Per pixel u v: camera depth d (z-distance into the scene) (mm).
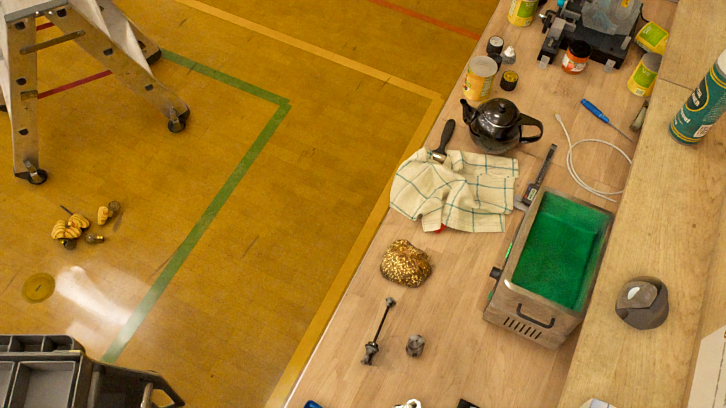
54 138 2650
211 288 2322
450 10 3138
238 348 2208
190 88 2817
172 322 2249
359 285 1424
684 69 1280
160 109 2585
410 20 3090
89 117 2714
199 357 2186
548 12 1914
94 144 2640
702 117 1108
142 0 3102
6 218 2443
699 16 1366
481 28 3079
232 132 2697
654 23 1802
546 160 1614
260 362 2185
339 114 2768
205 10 3078
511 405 1295
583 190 1579
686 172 1145
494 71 1643
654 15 1926
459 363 1338
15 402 1119
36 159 2470
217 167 2601
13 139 2334
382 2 3149
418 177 1539
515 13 1844
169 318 2256
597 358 957
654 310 926
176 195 2524
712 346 906
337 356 1337
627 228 1078
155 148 2640
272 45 2971
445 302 1410
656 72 1662
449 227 1510
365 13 3105
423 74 2908
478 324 1385
